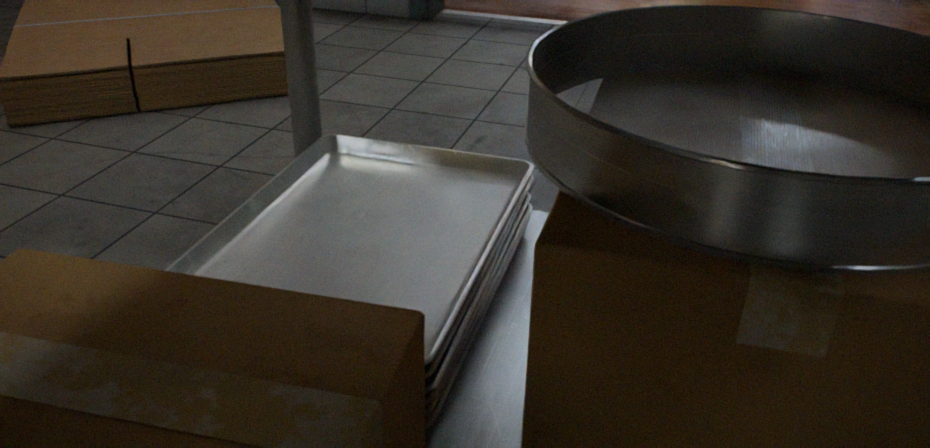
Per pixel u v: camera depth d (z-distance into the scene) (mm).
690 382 473
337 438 413
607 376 488
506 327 780
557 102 495
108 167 1529
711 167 428
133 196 1427
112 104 1741
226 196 1434
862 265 432
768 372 455
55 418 423
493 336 767
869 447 461
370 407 434
